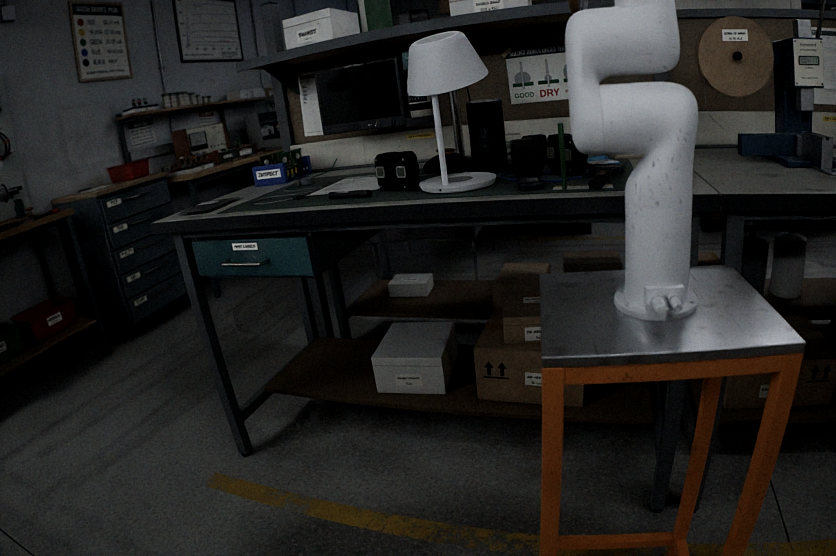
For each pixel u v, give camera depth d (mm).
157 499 1487
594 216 1019
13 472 1610
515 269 2317
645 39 557
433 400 1600
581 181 1092
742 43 1040
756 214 891
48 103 2709
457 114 1556
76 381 2376
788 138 1076
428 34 1556
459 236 2975
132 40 3331
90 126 3049
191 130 3606
